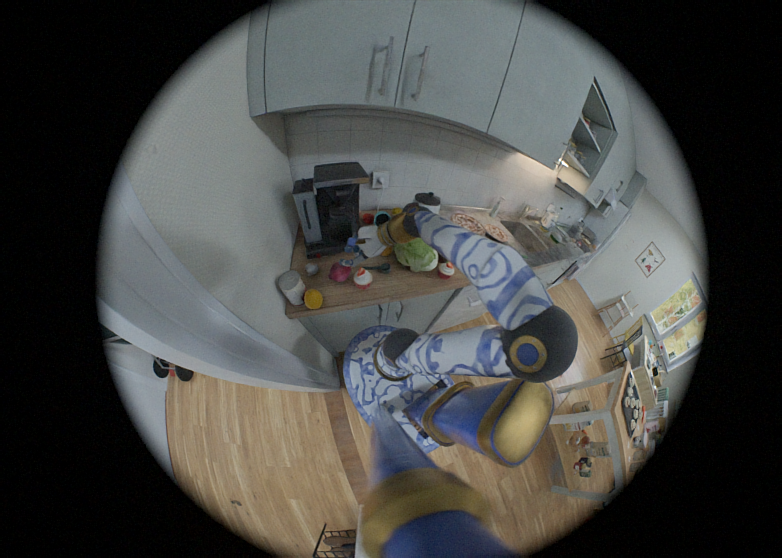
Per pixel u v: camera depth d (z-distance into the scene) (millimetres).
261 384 308
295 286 440
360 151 658
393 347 382
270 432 695
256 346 264
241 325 224
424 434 434
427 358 275
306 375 507
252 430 648
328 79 213
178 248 101
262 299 352
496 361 163
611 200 888
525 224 1303
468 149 771
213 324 154
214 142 127
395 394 481
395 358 374
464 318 1298
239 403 738
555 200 1328
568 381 1216
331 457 708
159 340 56
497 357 162
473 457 797
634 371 712
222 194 191
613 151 464
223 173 180
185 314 102
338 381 1046
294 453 652
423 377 530
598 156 582
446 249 257
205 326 136
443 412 280
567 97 255
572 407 806
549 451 725
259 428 682
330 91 241
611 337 1708
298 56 133
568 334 110
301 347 571
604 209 1231
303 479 532
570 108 297
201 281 148
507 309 159
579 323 1810
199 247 145
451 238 248
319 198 599
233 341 194
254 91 155
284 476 499
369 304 590
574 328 115
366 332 610
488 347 177
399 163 765
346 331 827
